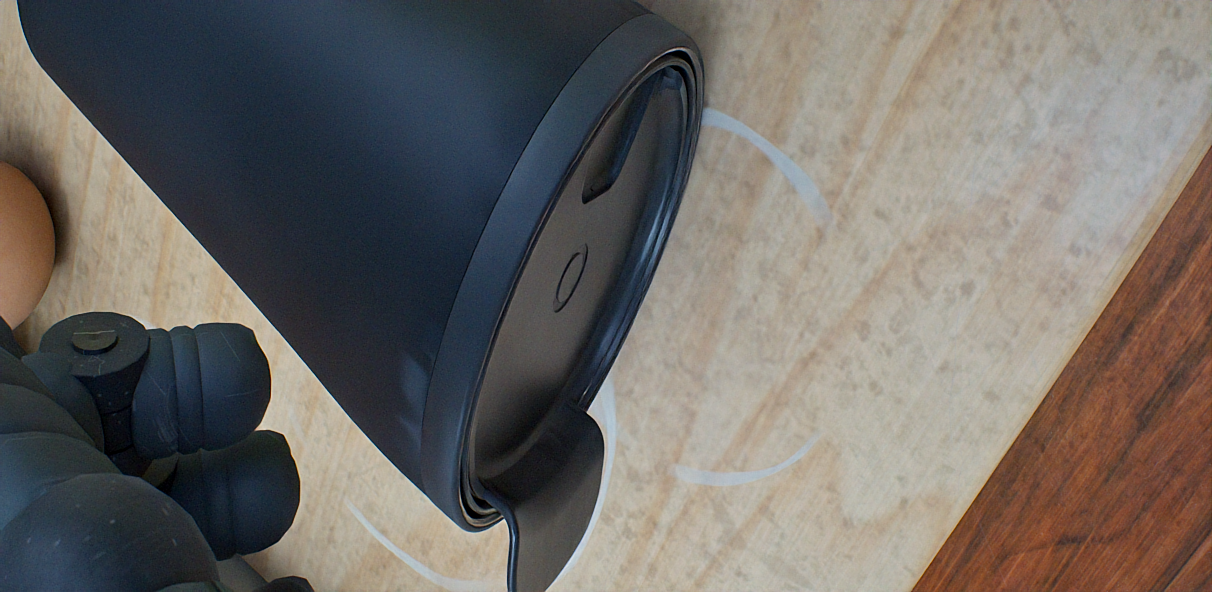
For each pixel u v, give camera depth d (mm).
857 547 282
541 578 245
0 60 349
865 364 265
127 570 97
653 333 285
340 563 360
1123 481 1096
